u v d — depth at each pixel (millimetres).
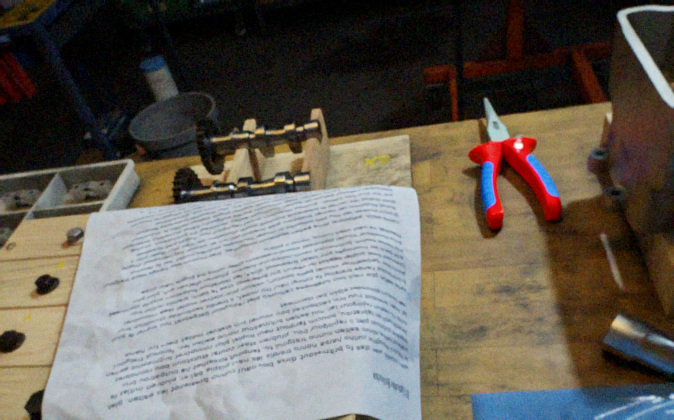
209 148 550
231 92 2867
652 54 417
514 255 458
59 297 322
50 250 357
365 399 238
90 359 272
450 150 576
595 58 2159
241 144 548
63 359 275
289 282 284
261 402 234
